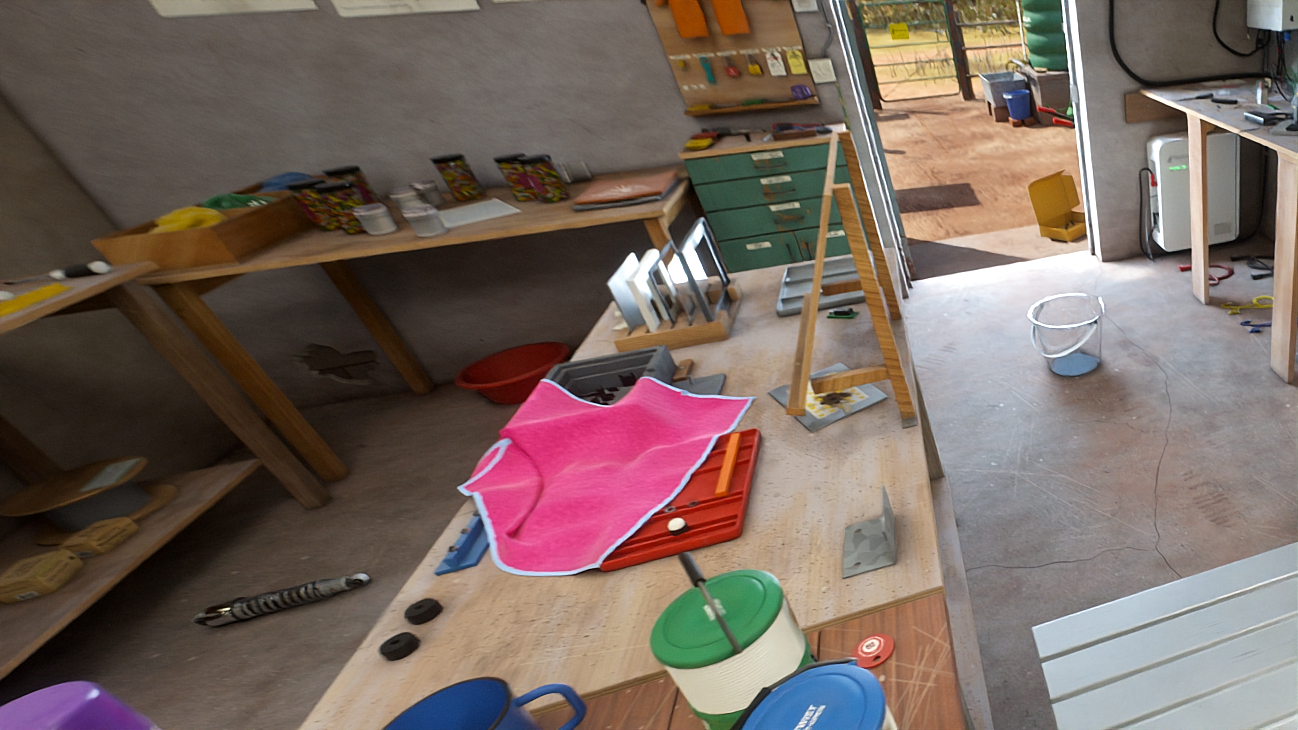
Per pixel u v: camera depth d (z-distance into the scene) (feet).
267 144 8.264
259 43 7.857
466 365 10.052
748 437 3.413
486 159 9.046
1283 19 10.422
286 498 7.900
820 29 9.667
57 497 6.352
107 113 7.703
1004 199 16.682
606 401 3.775
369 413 9.434
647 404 3.456
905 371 3.933
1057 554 6.599
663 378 3.809
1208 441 8.017
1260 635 2.830
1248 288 11.615
